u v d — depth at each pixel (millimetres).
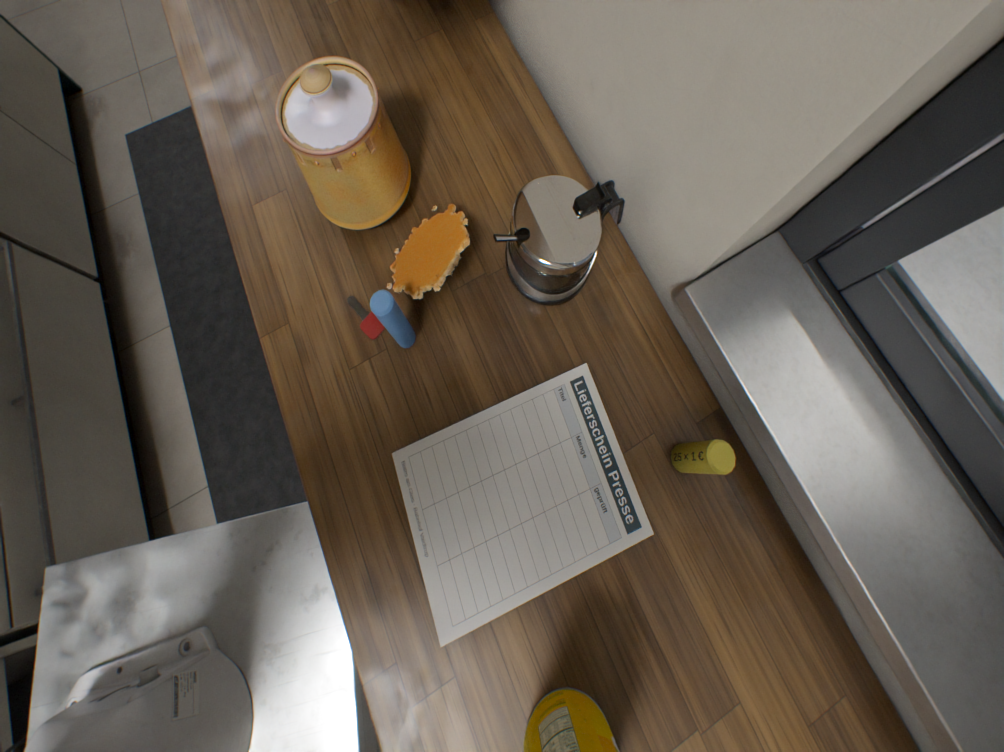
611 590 287
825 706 270
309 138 276
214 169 376
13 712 945
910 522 253
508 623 281
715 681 273
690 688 272
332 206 318
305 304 341
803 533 301
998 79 175
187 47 413
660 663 275
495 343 334
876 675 287
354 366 328
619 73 293
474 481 302
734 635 280
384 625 280
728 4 198
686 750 263
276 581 412
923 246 228
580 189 305
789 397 273
